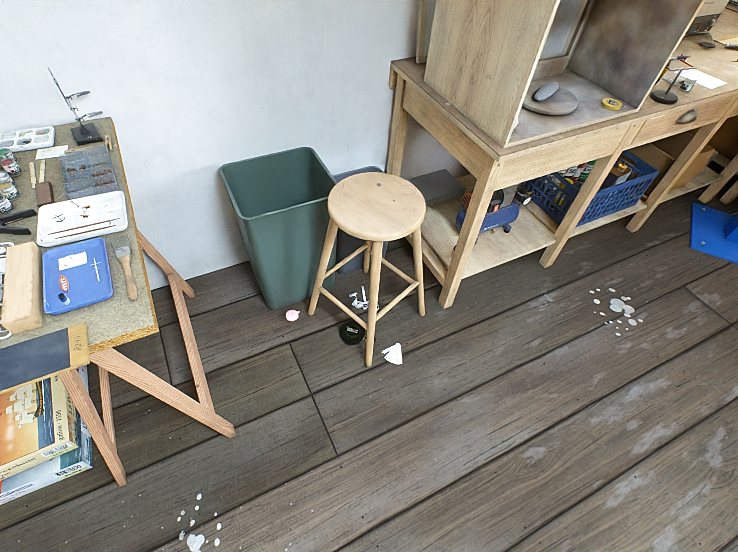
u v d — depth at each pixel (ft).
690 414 5.039
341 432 4.671
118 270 2.756
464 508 4.245
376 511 4.185
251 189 5.162
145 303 2.599
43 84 3.591
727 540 4.202
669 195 6.916
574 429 4.838
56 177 3.327
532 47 3.197
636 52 4.202
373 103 5.236
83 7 3.350
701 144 5.770
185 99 4.190
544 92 4.150
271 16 4.003
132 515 4.059
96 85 3.766
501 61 3.516
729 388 5.294
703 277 6.519
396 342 5.463
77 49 3.523
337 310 5.742
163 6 3.574
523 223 6.279
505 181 4.262
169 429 4.596
